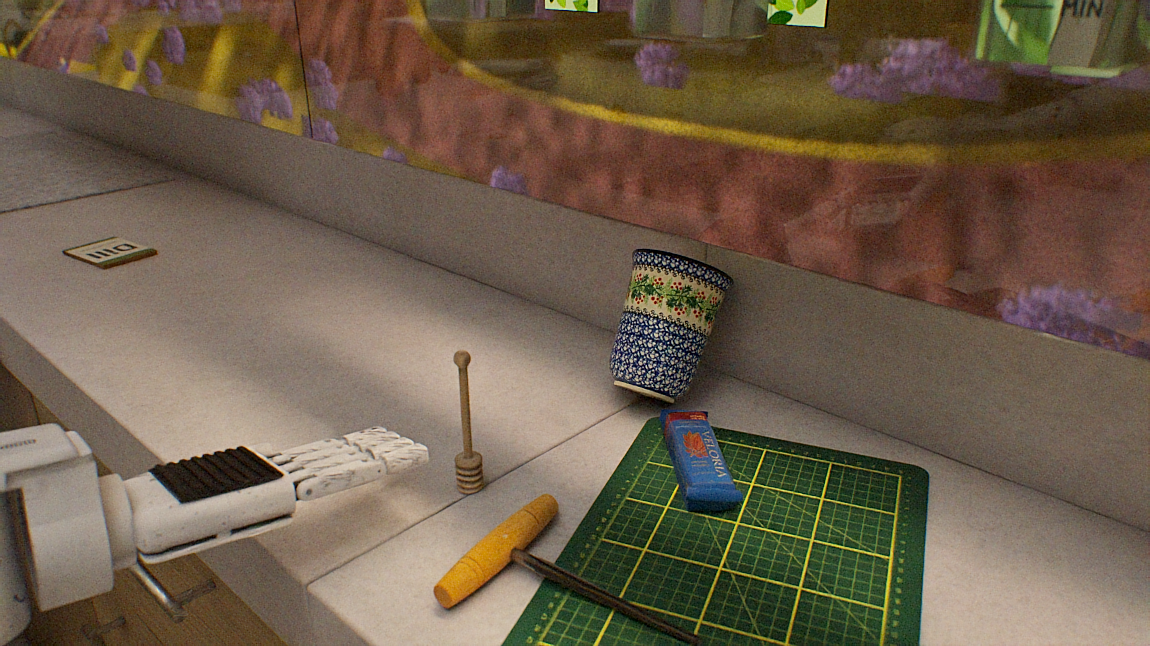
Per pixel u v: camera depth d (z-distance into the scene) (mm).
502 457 674
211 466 524
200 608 778
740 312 766
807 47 653
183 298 977
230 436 704
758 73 688
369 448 568
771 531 584
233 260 1093
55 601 448
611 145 817
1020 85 560
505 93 897
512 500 622
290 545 577
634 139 796
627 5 757
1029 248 586
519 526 561
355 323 911
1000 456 640
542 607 518
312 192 1225
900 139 625
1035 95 556
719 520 595
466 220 999
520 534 558
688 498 591
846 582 537
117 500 467
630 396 763
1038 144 563
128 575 940
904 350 668
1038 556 563
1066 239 569
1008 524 594
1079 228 561
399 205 1085
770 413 734
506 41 873
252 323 912
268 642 672
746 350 774
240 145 1335
